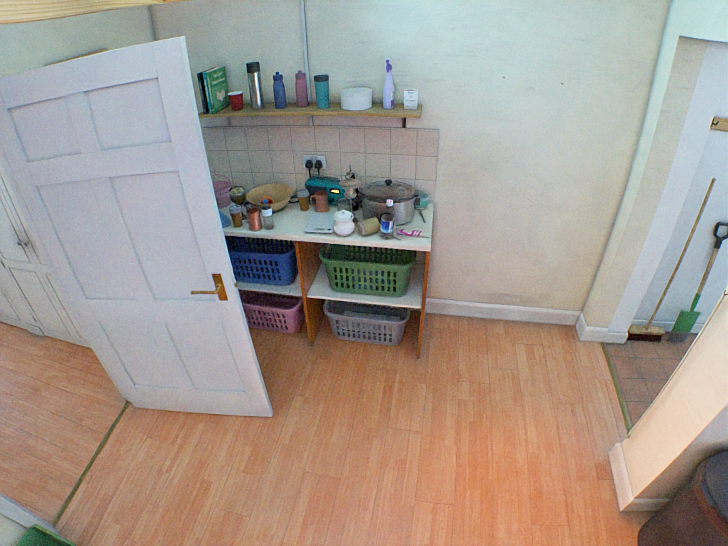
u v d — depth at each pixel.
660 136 1.805
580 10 1.684
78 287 1.733
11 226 2.124
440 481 1.941
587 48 1.785
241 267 2.724
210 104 2.150
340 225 2.149
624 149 2.040
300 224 2.318
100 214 1.513
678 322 2.498
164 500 1.835
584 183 2.215
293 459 2.072
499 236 2.539
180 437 2.165
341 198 2.391
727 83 1.675
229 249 2.756
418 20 1.893
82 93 1.203
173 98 1.235
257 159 2.534
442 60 1.992
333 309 2.869
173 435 2.174
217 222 1.525
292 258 2.514
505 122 2.117
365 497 1.888
